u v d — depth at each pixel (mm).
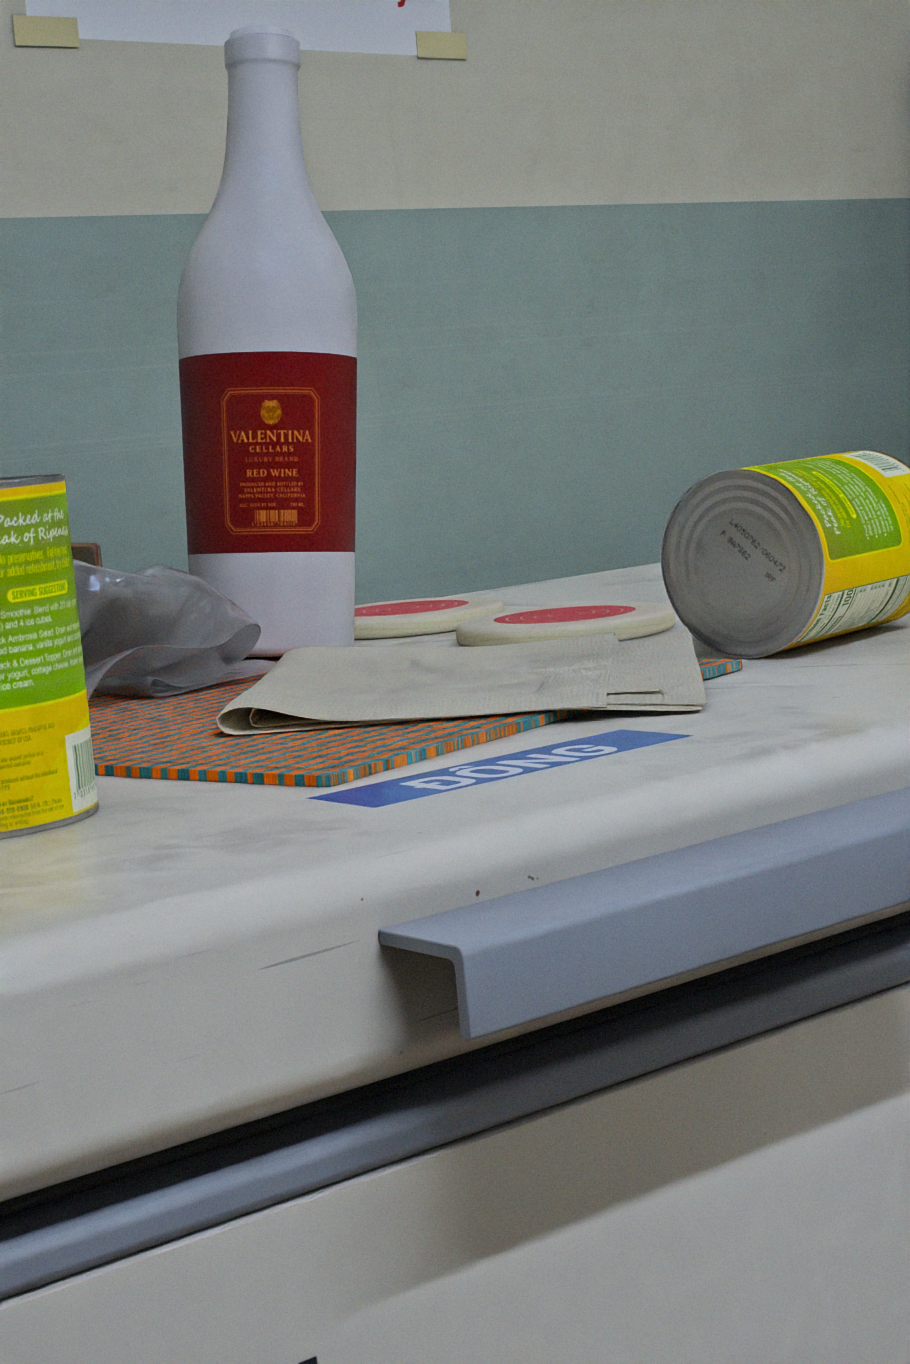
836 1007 711
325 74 1380
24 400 1260
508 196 1474
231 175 1037
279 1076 570
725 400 1605
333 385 1028
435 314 1439
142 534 1310
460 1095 617
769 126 1624
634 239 1545
